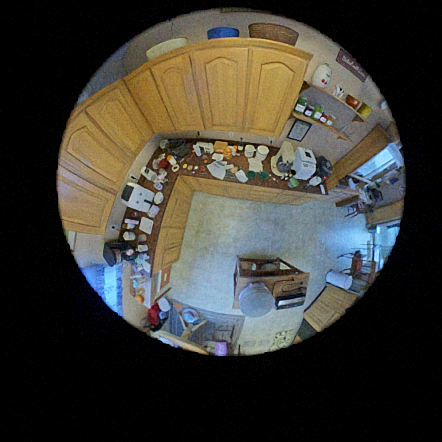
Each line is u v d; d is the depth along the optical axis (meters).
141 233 0.814
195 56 0.287
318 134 0.885
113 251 0.413
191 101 0.600
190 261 1.390
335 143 0.875
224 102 0.601
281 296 0.533
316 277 1.063
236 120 0.739
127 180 0.866
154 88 0.447
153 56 0.229
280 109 0.569
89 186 0.283
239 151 1.267
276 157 1.231
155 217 0.923
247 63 0.326
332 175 1.047
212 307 0.928
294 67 0.273
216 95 0.552
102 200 0.401
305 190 1.080
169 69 0.341
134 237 0.764
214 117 0.739
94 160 0.309
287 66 0.284
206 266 1.364
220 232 1.675
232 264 1.394
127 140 0.592
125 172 0.641
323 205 1.837
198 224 1.735
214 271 1.323
